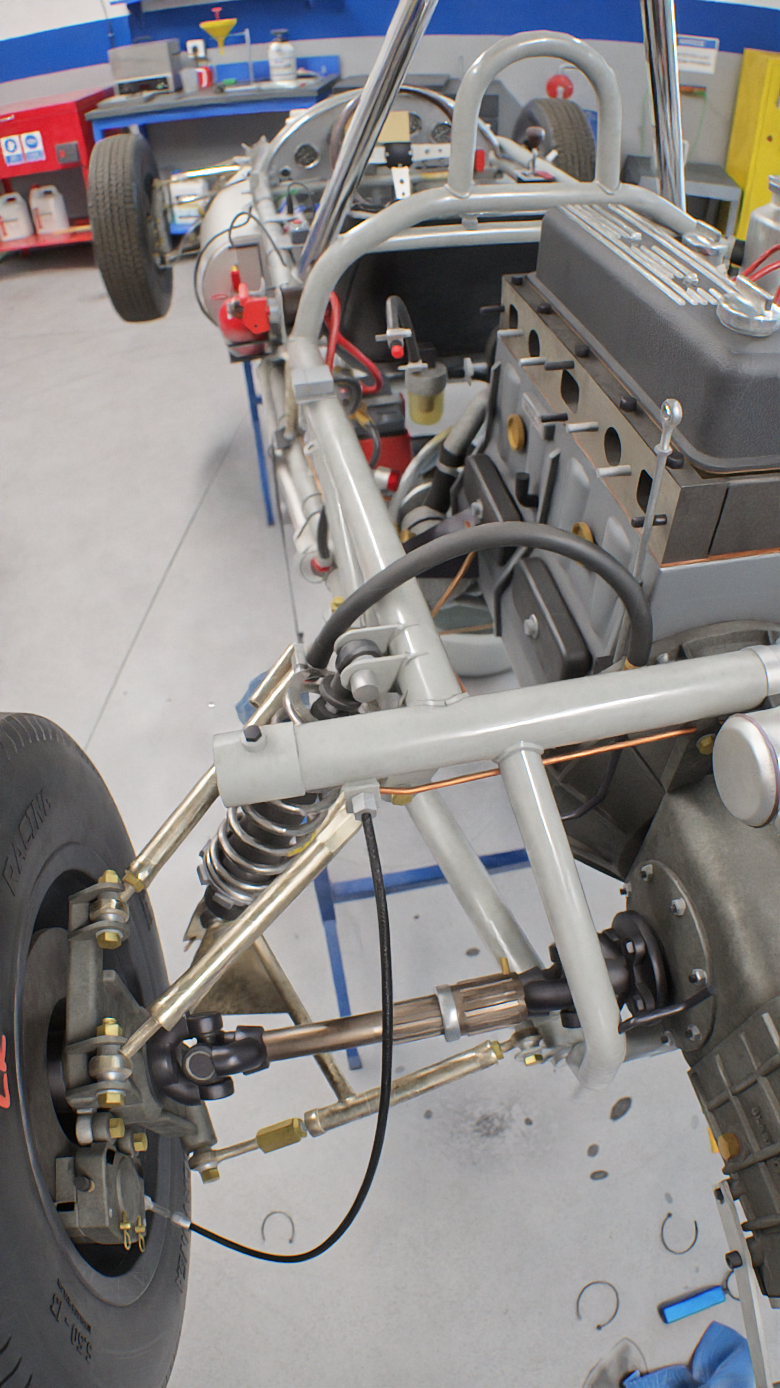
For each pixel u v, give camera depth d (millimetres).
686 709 492
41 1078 504
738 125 3229
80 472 2580
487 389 877
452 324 1139
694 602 581
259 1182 1169
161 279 2133
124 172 1791
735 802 475
